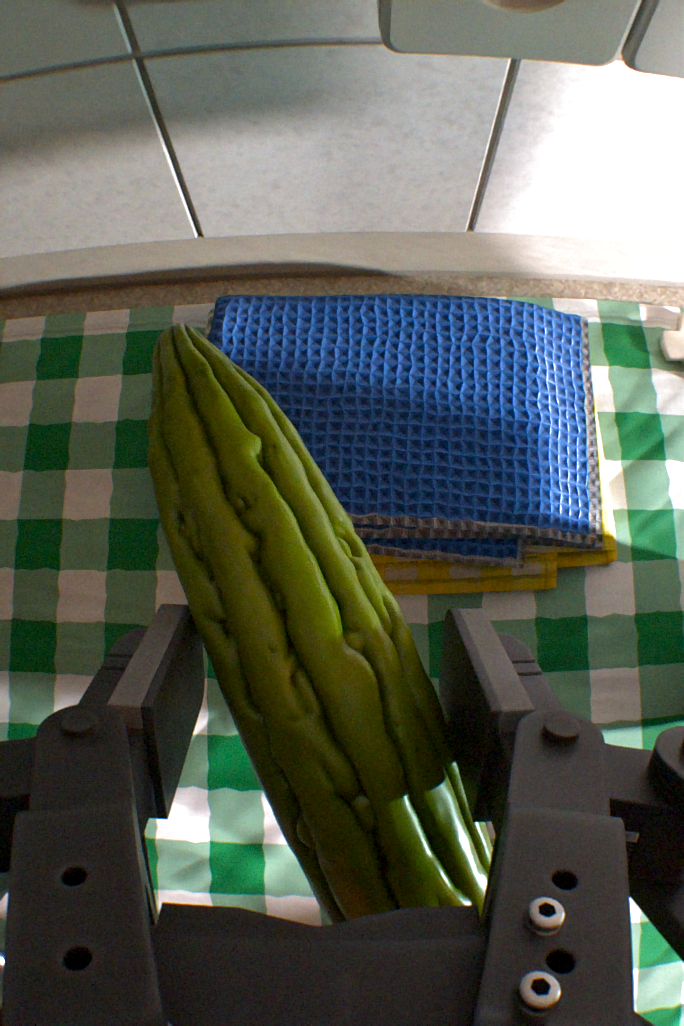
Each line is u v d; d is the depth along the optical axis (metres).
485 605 0.317
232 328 0.316
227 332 0.315
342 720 0.098
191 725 0.111
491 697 0.089
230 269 0.353
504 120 0.252
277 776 0.102
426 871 0.095
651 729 0.301
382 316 0.319
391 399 0.308
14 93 0.221
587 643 0.312
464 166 0.283
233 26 0.202
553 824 0.057
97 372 0.348
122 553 0.325
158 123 0.252
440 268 0.354
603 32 0.163
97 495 0.332
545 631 0.314
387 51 0.216
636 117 0.242
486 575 0.309
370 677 0.101
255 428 0.117
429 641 0.314
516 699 0.089
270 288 0.360
